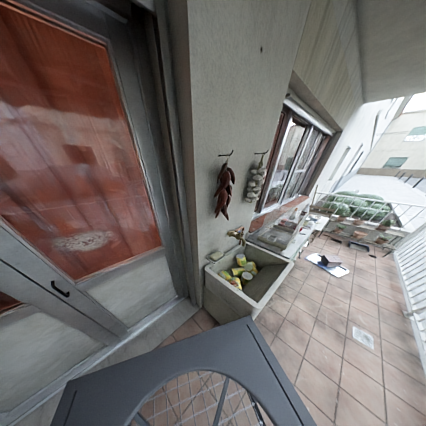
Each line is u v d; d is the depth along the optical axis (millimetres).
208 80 390
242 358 547
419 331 1103
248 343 592
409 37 863
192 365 527
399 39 878
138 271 853
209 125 459
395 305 1378
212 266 938
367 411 790
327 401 821
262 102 573
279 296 1455
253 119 585
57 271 549
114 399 450
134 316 1045
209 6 315
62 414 422
